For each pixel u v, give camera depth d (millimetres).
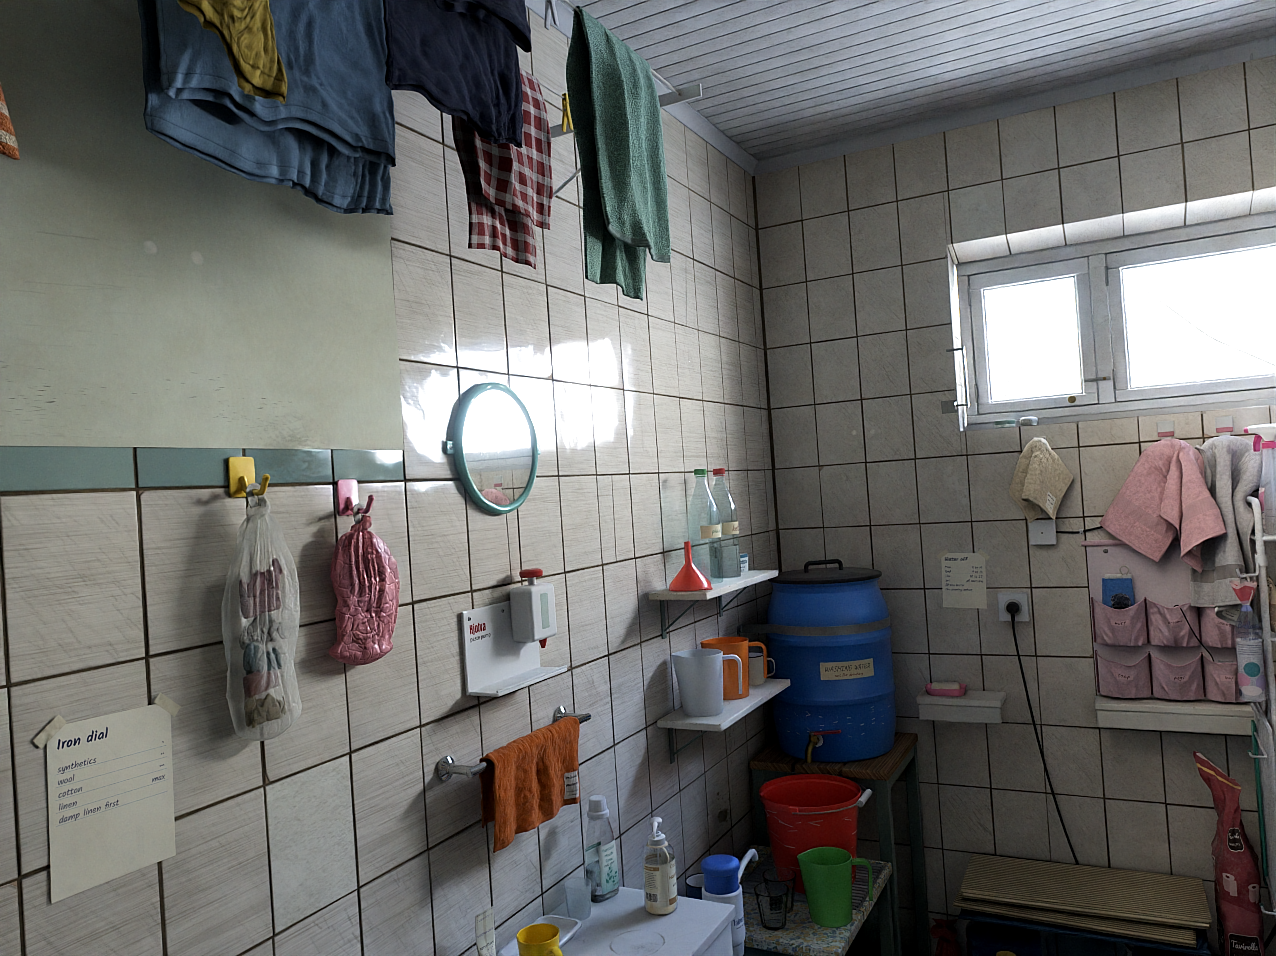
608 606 2107
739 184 3033
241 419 1264
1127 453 2633
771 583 2818
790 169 3082
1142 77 2585
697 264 2685
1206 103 2527
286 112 1132
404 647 1515
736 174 3014
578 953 1655
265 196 1325
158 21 985
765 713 2934
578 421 2043
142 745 1108
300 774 1314
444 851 1568
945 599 2875
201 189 1232
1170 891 2476
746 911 2290
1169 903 2410
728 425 2815
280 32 1138
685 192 2640
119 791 1080
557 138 2042
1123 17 2266
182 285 1197
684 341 2569
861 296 2979
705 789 2501
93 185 1101
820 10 2133
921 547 2909
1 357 998
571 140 2096
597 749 2025
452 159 1708
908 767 2883
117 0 1143
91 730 1056
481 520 1716
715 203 2836
